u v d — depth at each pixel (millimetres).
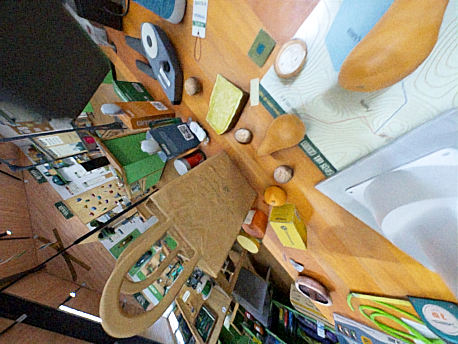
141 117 334
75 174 4747
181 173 405
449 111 138
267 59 211
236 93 243
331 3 150
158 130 329
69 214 4194
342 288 376
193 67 299
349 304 383
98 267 4037
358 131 191
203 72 291
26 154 4273
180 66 319
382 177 186
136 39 324
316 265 393
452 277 105
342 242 300
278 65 184
